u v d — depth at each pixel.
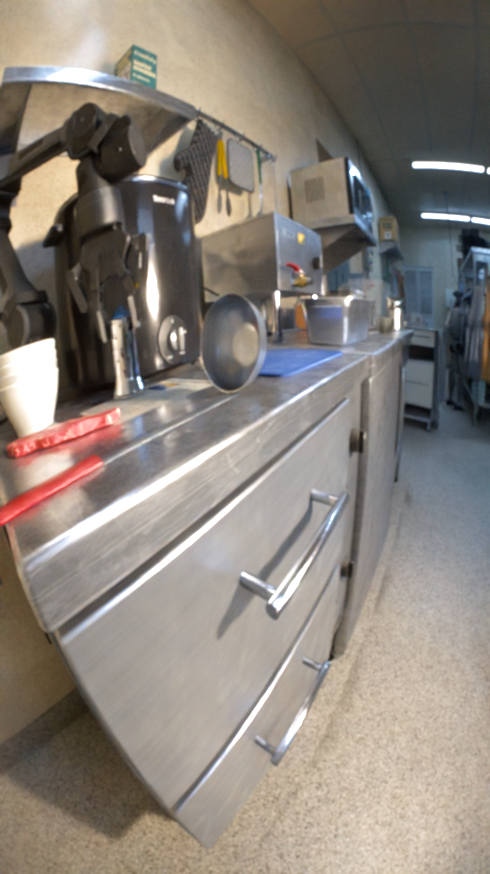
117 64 0.491
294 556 0.369
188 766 0.236
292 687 0.462
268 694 0.375
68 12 0.303
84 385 0.473
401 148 2.520
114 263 0.342
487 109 1.088
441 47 0.773
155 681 0.191
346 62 1.380
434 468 2.080
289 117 1.429
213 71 0.886
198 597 0.223
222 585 0.248
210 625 0.240
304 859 0.415
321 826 0.489
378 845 0.387
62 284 0.434
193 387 0.403
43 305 0.390
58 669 0.727
